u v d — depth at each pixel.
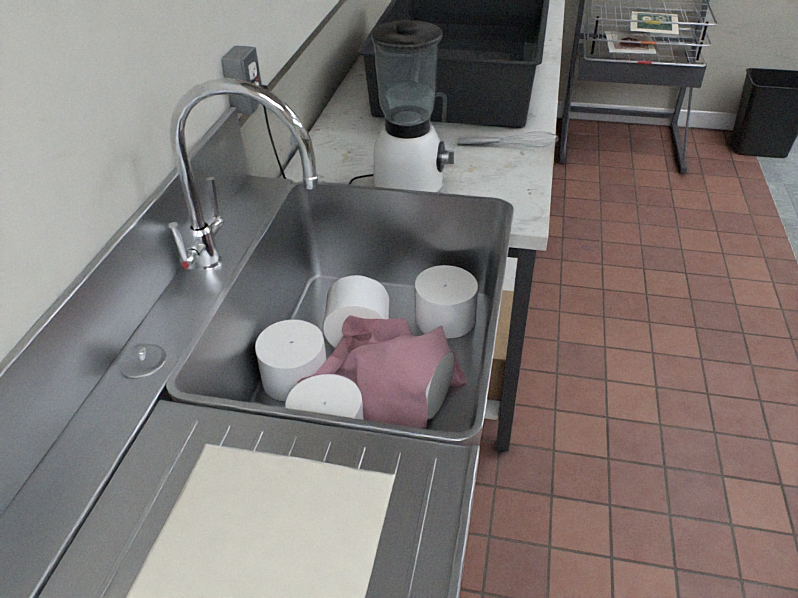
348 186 1.466
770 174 3.205
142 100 1.102
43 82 0.878
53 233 0.930
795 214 2.949
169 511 0.881
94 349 1.023
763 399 2.164
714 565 1.748
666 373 2.256
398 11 2.165
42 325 0.907
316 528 0.853
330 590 0.793
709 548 1.784
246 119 1.505
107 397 1.020
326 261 1.598
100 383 1.042
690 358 2.309
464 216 1.451
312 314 1.525
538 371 2.275
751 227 2.881
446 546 0.837
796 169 3.236
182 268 1.257
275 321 1.432
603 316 2.476
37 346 0.898
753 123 3.225
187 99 1.041
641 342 2.369
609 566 1.751
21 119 0.848
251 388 1.336
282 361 1.280
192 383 1.103
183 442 0.961
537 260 2.734
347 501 0.882
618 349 2.347
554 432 2.082
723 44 3.302
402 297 1.564
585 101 3.617
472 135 1.847
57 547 0.836
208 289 1.210
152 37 1.108
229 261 1.271
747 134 3.267
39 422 0.920
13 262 0.863
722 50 3.320
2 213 0.835
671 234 2.853
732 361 2.293
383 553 0.831
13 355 0.864
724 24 3.245
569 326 2.437
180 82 1.211
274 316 1.424
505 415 1.913
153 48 1.115
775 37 3.236
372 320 1.356
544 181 1.660
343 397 1.209
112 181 1.048
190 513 0.873
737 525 1.834
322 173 1.707
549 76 2.137
